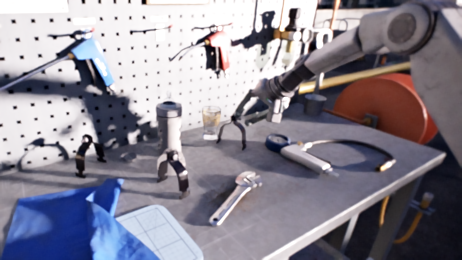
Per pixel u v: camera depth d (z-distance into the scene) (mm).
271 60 1048
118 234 525
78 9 660
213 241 520
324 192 652
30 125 701
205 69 910
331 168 745
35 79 669
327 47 536
